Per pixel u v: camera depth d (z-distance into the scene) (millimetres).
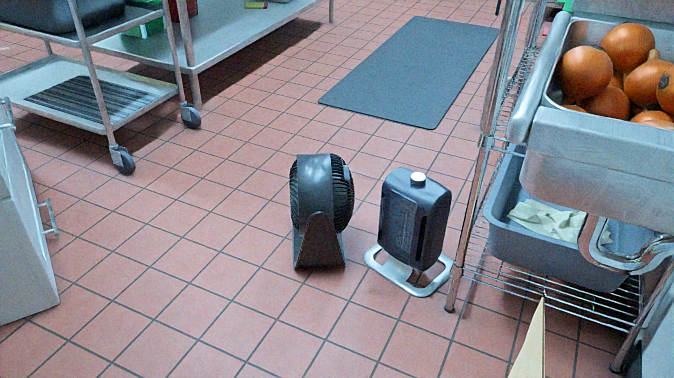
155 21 2559
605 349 1365
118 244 1660
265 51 3014
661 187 575
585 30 836
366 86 2630
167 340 1363
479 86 2671
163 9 1973
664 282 1113
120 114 2018
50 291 1417
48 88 2190
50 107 2054
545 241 1232
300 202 1432
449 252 1654
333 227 1460
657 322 1198
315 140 2206
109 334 1377
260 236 1701
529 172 649
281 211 1810
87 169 2000
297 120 2347
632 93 735
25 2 1749
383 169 2034
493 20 3530
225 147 2148
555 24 813
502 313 1455
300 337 1377
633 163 534
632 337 1219
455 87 2637
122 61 2856
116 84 2235
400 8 3719
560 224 1437
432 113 2404
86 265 1582
